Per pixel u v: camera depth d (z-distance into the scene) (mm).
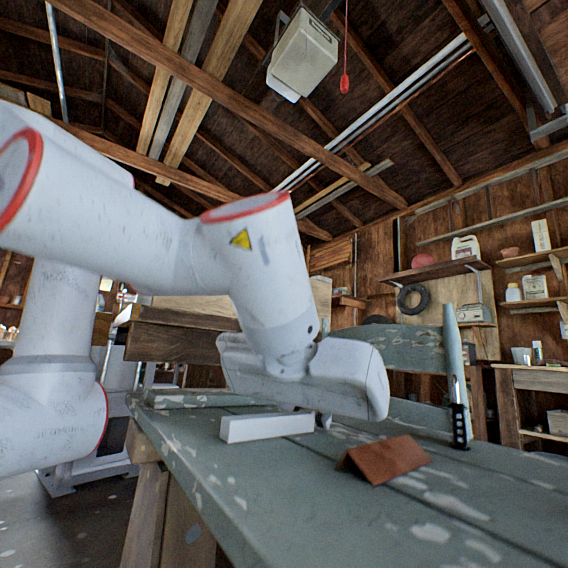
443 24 1827
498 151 2385
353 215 3604
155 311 643
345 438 320
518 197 2298
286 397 328
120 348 1753
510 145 2315
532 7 1199
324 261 3766
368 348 287
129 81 2984
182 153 2690
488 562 128
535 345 1891
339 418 432
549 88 1519
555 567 132
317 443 292
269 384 329
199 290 265
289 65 1449
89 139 2506
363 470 205
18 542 1082
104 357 1707
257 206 213
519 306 2008
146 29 2380
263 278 228
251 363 321
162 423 327
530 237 2179
